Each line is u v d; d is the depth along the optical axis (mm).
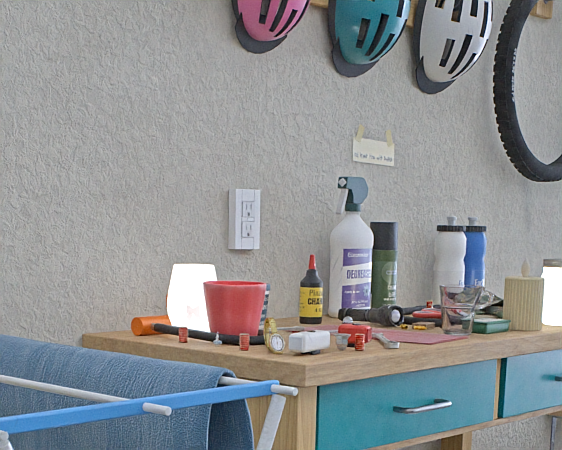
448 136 2667
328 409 1707
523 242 2999
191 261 2111
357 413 1763
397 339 1933
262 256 2253
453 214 2733
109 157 1930
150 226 2023
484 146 2788
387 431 1831
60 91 1836
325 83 2313
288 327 2030
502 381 2092
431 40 2454
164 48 1984
